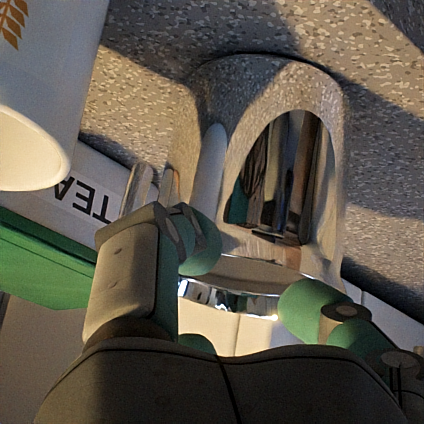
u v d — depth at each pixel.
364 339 0.214
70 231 0.442
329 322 0.227
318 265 0.315
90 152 0.467
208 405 0.121
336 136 0.347
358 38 0.330
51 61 0.254
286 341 0.521
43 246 0.421
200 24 0.339
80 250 0.440
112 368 0.127
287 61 0.345
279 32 0.335
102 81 0.398
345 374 0.127
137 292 0.153
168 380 0.125
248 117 0.333
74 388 0.127
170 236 0.188
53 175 0.287
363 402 0.124
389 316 0.628
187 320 0.567
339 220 0.340
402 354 0.203
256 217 0.314
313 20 0.324
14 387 0.693
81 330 0.656
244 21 0.332
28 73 0.247
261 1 0.318
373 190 0.468
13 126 0.312
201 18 0.335
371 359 0.202
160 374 0.126
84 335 0.152
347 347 0.216
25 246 0.424
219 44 0.351
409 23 0.330
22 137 0.309
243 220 0.313
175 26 0.343
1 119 0.313
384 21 0.317
